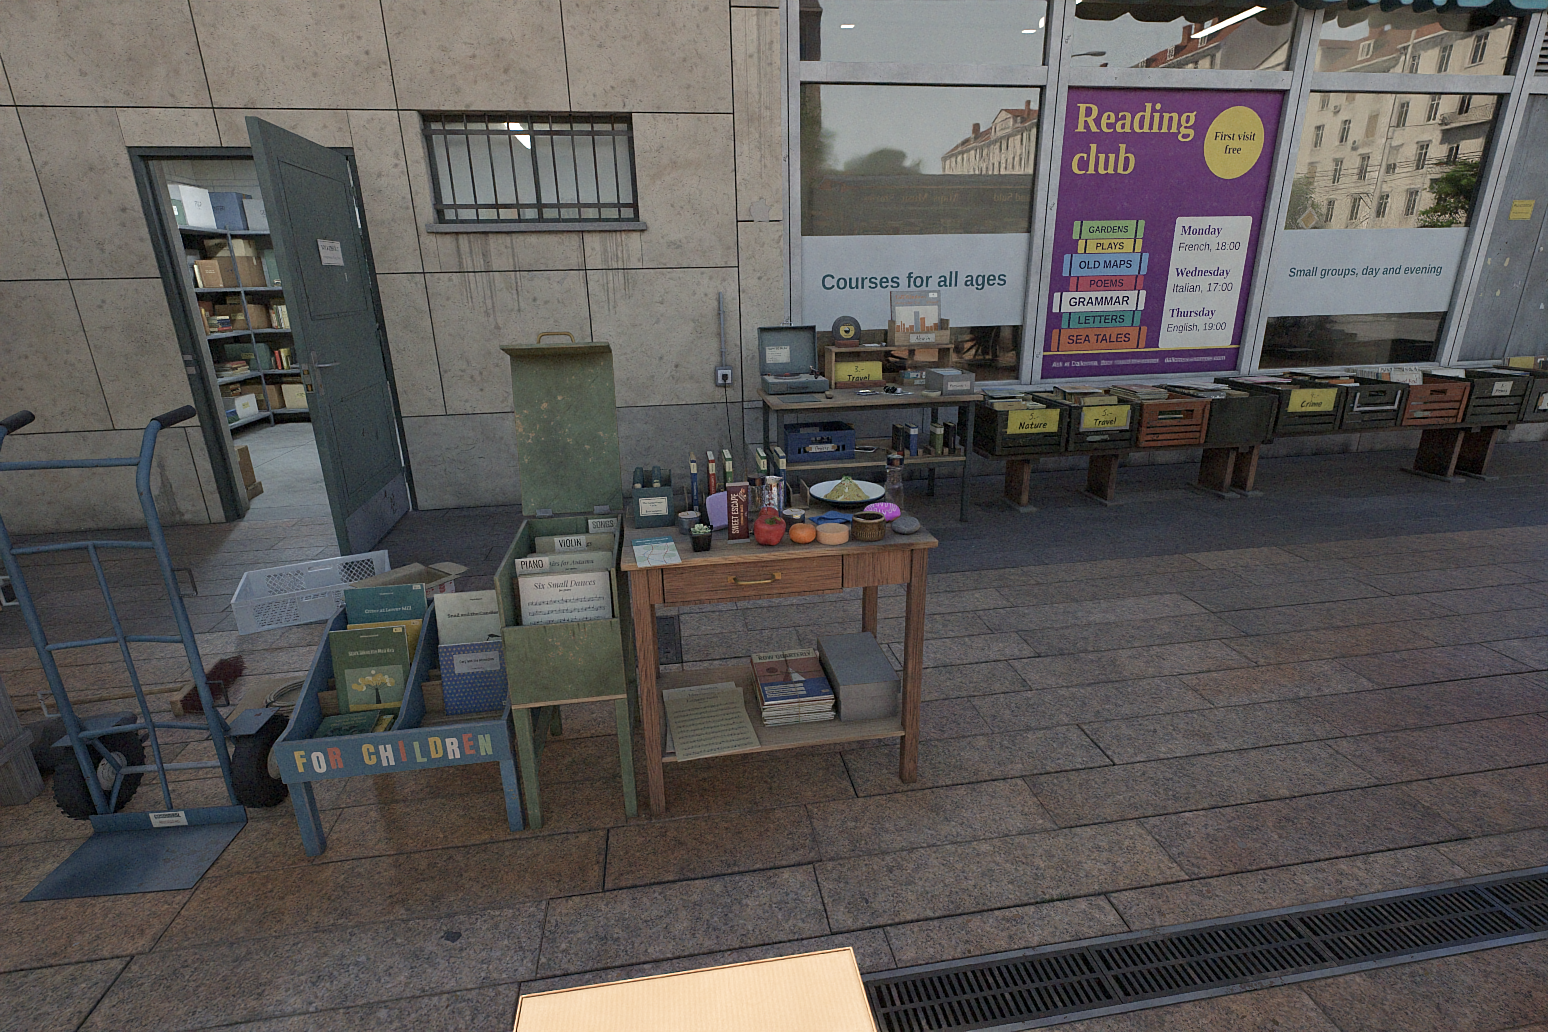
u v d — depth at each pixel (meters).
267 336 8.019
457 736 1.850
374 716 1.953
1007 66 4.722
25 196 3.973
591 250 4.489
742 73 4.322
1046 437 4.277
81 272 4.119
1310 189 6.541
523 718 1.879
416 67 4.066
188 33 3.866
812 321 5.072
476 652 2.028
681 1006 1.083
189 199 6.731
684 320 4.701
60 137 3.918
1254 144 5.167
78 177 3.983
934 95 8.122
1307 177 6.563
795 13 4.442
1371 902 1.709
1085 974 1.550
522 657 1.827
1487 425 4.776
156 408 4.388
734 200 4.527
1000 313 5.260
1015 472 4.592
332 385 3.706
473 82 4.129
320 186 3.752
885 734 2.074
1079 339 5.412
